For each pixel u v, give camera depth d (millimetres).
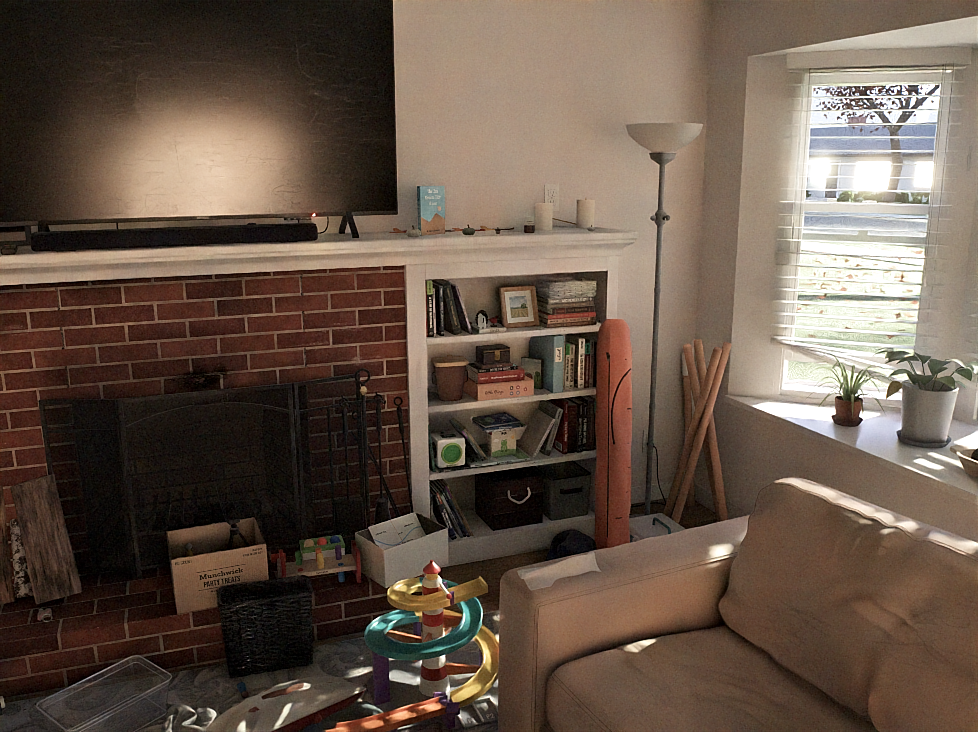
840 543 1918
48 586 2733
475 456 3508
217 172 2943
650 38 3631
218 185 2953
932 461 2947
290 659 2727
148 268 2777
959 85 3212
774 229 3616
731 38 3596
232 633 2638
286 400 3285
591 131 3625
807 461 3390
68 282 2741
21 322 2713
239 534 2840
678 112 3760
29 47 2645
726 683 1887
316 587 2887
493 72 3410
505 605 2139
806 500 2067
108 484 2859
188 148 2890
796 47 3233
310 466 3190
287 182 3038
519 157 3531
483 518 3659
